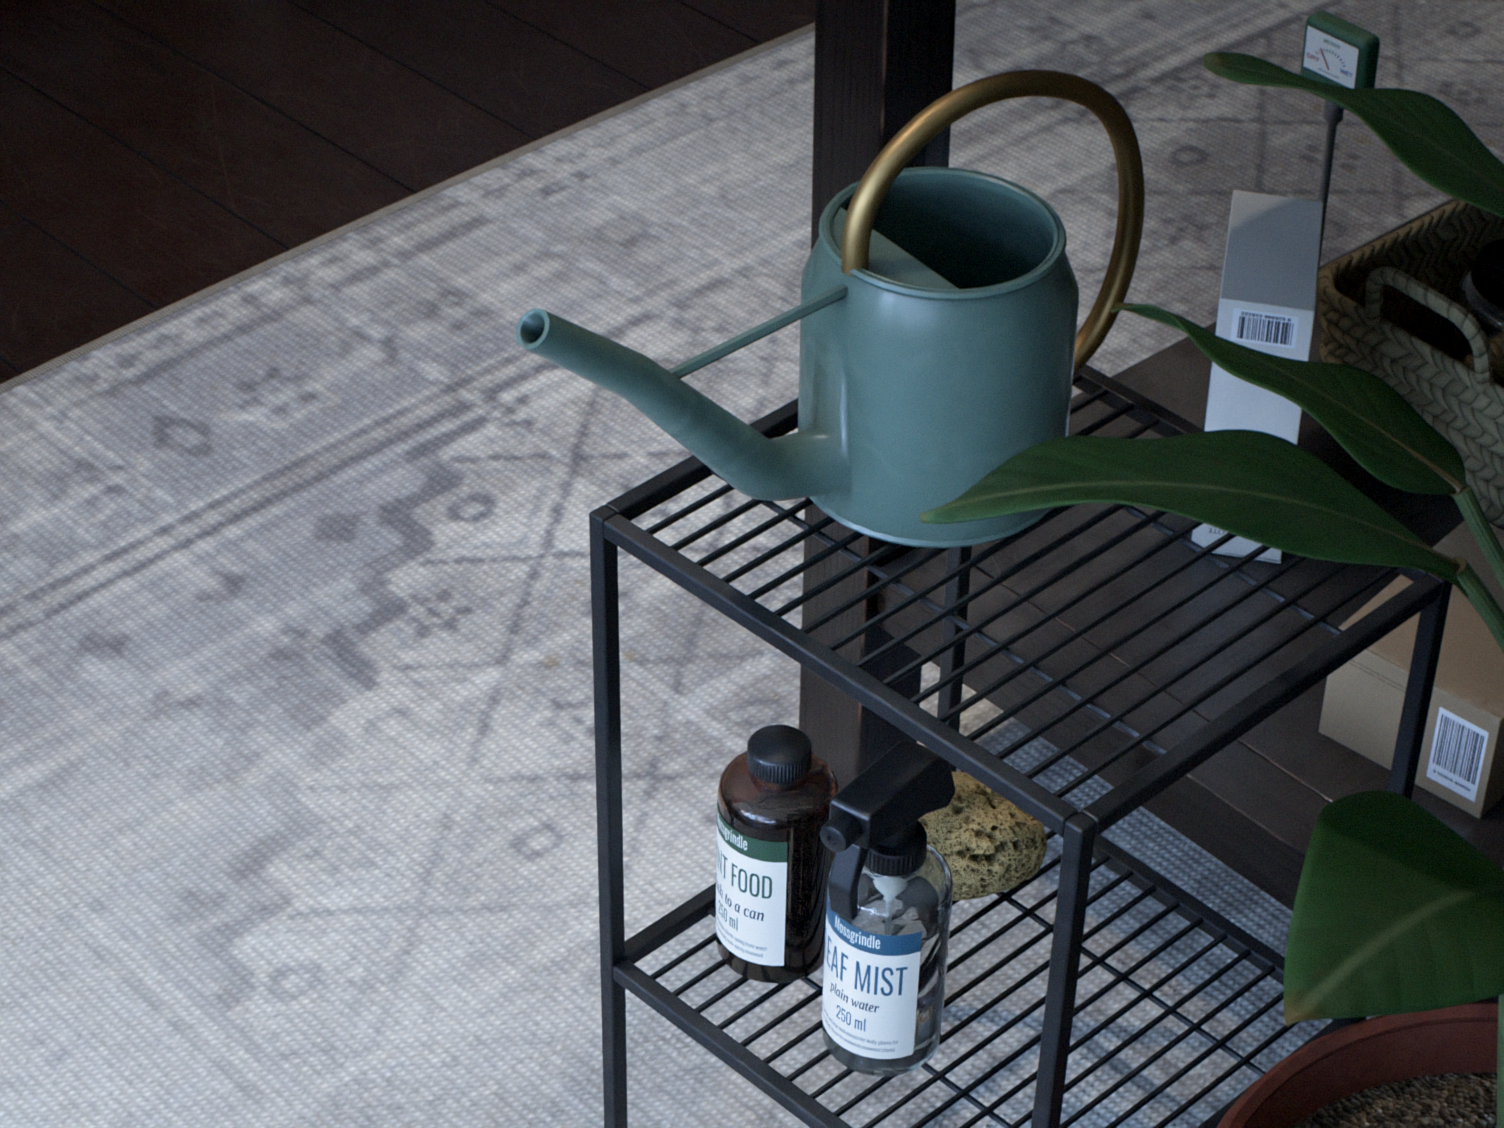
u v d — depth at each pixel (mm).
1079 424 2056
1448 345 2099
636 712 2189
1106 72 2762
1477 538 1259
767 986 2010
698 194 2633
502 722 2186
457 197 2640
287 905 2074
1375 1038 1577
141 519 2355
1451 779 1792
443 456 2393
